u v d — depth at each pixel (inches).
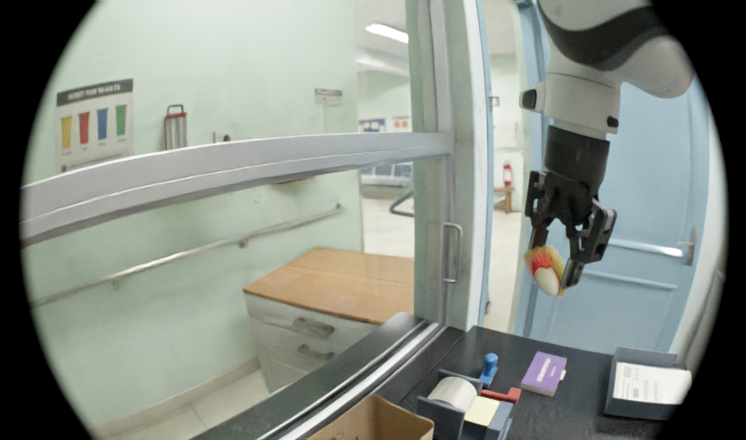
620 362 18.30
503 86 215.02
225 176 10.97
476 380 16.93
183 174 9.62
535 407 17.22
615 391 15.47
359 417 12.24
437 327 27.66
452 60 23.26
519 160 222.41
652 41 4.14
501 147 229.02
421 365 23.66
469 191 25.25
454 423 15.03
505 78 212.14
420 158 21.73
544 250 13.82
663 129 36.61
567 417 15.42
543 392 18.19
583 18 5.11
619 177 45.20
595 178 10.46
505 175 226.01
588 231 11.59
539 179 14.24
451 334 27.56
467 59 22.46
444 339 26.90
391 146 18.53
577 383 18.31
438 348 25.69
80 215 6.65
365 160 16.94
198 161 10.01
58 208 5.92
